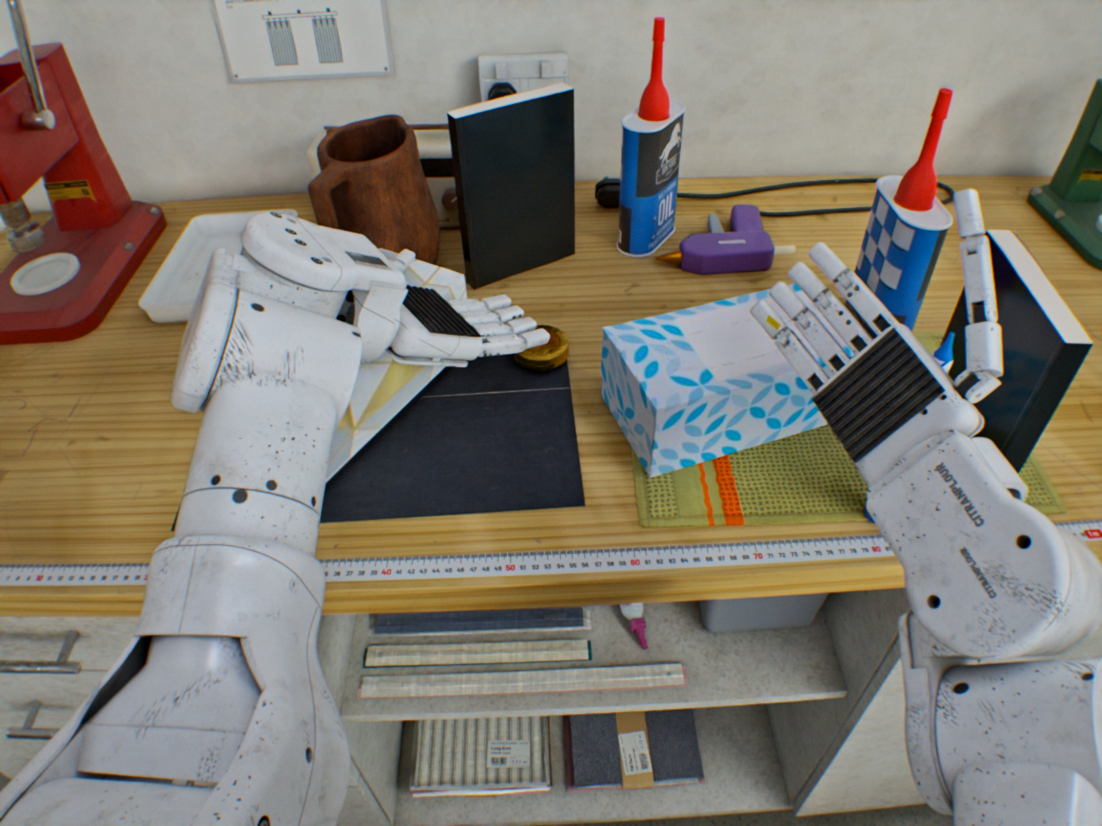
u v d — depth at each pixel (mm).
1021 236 957
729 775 1203
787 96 1005
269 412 404
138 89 955
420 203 812
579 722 1256
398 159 762
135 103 968
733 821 1255
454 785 1170
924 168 656
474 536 618
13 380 776
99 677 747
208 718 324
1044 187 1011
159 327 839
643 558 599
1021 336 511
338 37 924
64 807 280
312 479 408
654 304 850
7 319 811
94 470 677
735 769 1210
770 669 943
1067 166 973
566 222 892
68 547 611
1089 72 981
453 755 1195
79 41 905
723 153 1061
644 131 811
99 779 333
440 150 899
